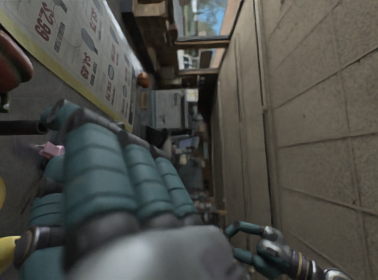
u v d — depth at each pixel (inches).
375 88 44.58
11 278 8.74
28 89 9.93
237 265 3.10
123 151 4.89
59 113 4.97
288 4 81.35
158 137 34.55
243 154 145.44
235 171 182.02
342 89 54.01
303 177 73.69
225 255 3.13
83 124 3.88
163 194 4.23
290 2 79.77
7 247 6.74
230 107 196.47
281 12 87.42
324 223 62.64
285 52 84.76
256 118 122.35
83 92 15.06
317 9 63.56
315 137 66.15
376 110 44.49
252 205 134.40
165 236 2.61
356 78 49.56
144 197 3.84
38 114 10.56
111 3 103.98
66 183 2.99
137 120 31.19
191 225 4.54
